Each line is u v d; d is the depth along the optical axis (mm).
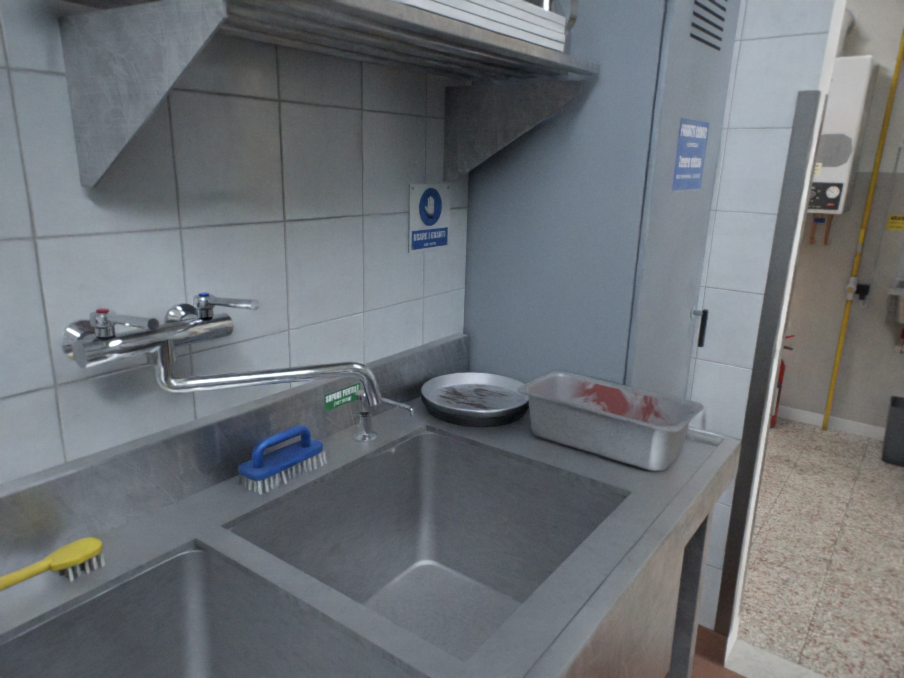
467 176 1607
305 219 1222
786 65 1578
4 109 815
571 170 1445
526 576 1299
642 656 1023
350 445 1280
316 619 827
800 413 3838
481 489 1329
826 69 1587
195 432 1067
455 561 1405
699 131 1521
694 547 1363
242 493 1092
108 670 890
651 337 1516
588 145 1411
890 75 3311
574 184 1447
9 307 856
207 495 1083
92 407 964
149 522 1003
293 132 1164
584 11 1362
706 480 1157
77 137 875
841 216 3538
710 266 1766
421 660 744
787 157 1611
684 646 1422
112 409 988
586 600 852
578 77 1395
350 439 1307
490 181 1571
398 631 787
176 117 988
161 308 1021
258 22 922
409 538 1402
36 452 914
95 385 961
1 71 807
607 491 1161
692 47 1384
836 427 3744
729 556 1892
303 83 1163
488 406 1452
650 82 1311
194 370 1088
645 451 1196
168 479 1044
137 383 1012
